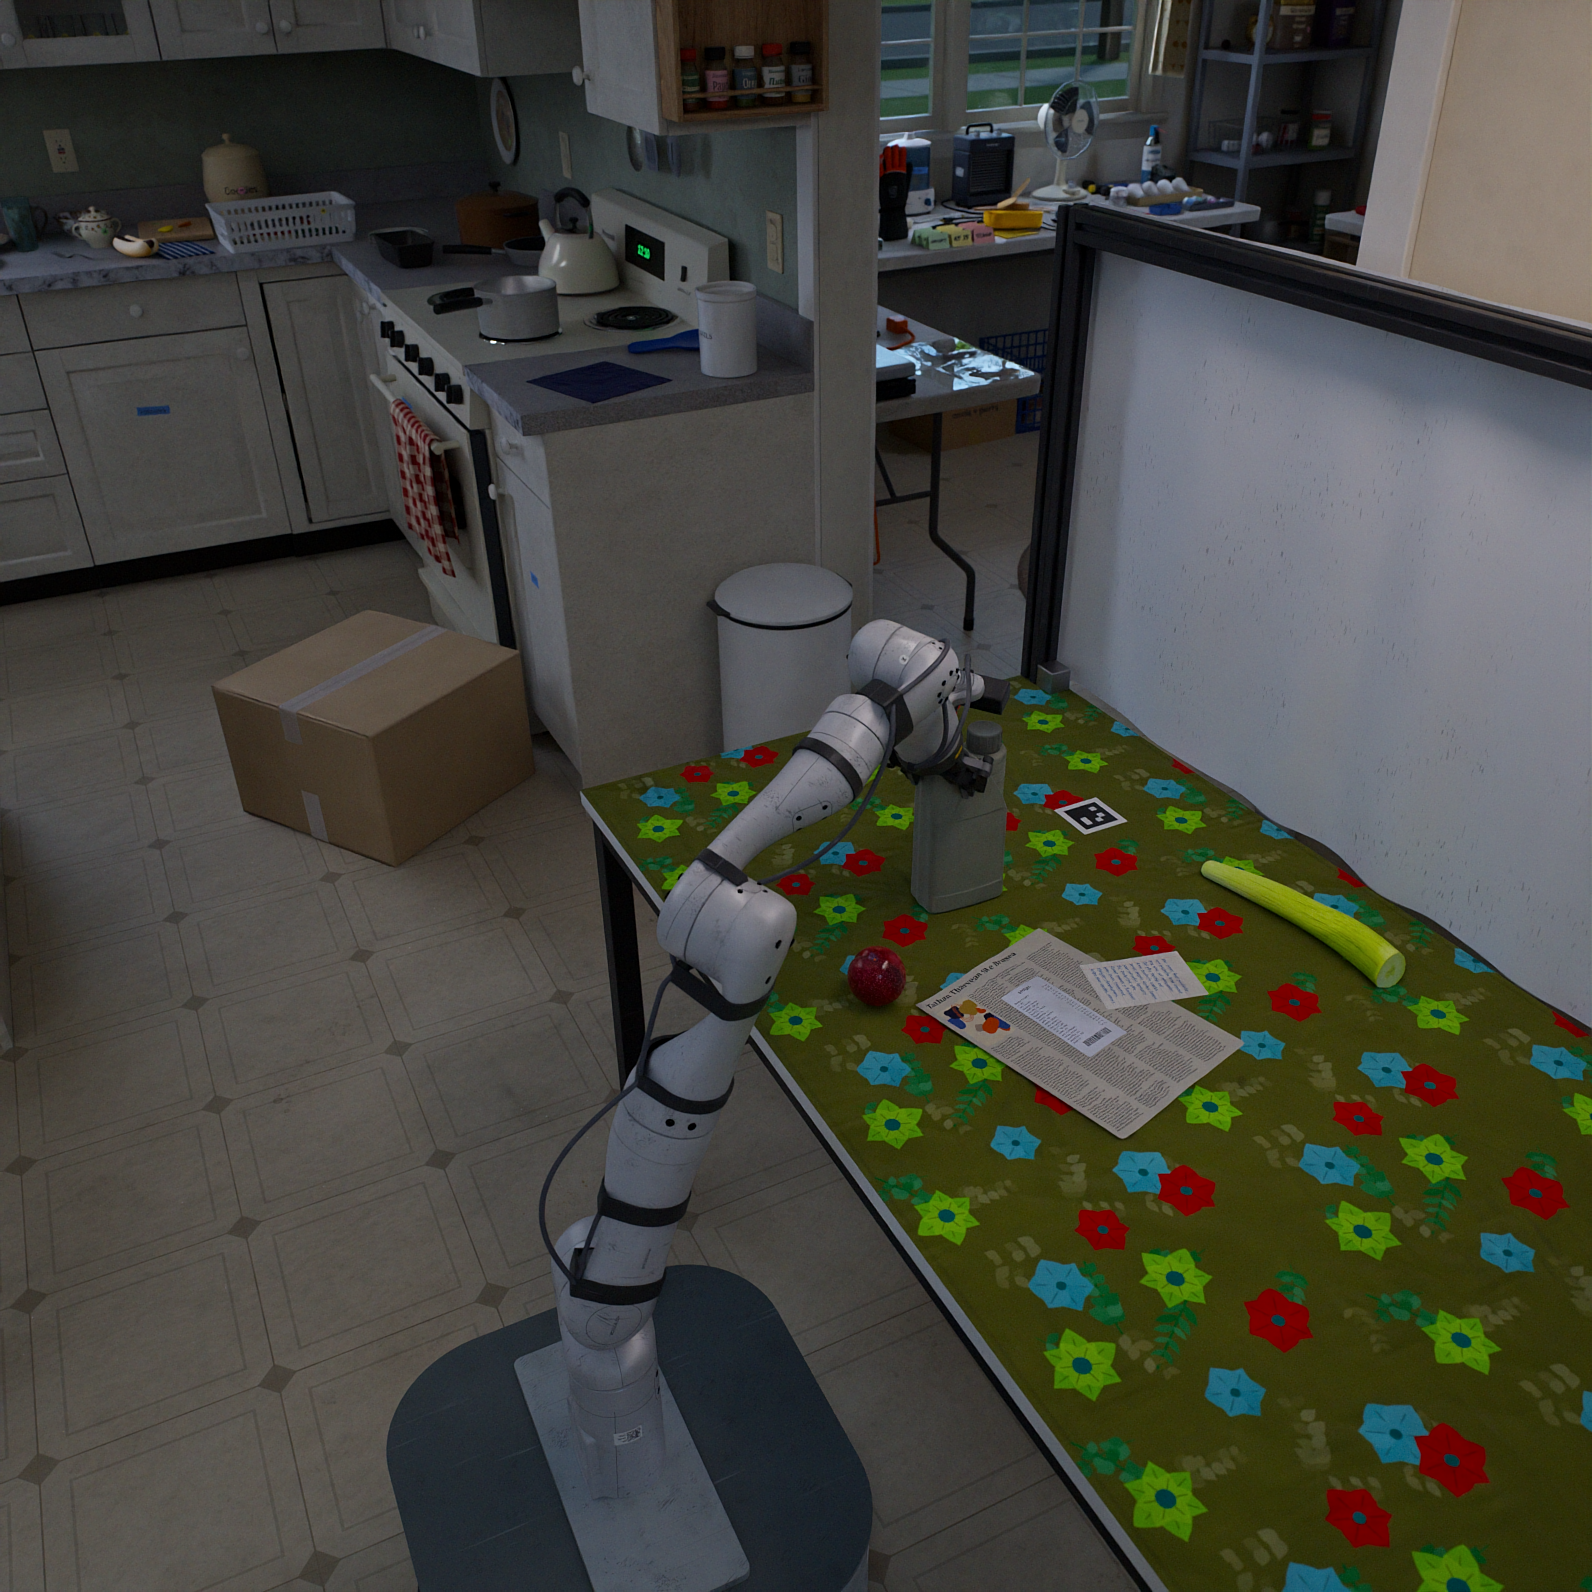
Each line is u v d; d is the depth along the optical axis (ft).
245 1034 8.762
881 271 15.697
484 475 10.602
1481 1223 4.422
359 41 13.849
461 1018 8.842
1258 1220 4.440
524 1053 8.561
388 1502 6.199
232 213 13.795
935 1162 4.650
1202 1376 3.982
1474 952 5.959
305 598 14.244
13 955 9.463
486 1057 8.539
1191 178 19.677
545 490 9.534
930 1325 6.901
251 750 10.459
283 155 14.949
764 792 4.250
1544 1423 3.848
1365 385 5.336
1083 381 6.785
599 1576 4.865
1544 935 5.212
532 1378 5.511
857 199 9.460
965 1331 4.189
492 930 9.594
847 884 5.968
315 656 10.699
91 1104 8.279
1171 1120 4.799
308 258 13.559
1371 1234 4.391
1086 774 6.692
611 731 10.514
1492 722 5.232
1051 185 18.992
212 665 13.013
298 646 10.858
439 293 11.898
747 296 9.567
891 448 17.907
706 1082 4.199
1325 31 18.809
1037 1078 4.959
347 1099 8.268
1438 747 5.437
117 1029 8.824
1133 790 6.565
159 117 14.324
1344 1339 4.078
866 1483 5.165
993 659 12.911
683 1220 7.462
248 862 10.331
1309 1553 3.559
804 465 10.197
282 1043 8.685
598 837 6.692
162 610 14.035
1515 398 4.803
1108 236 6.170
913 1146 4.710
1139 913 5.770
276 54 14.511
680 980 4.109
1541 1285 4.225
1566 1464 3.748
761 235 10.213
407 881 10.096
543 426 9.229
